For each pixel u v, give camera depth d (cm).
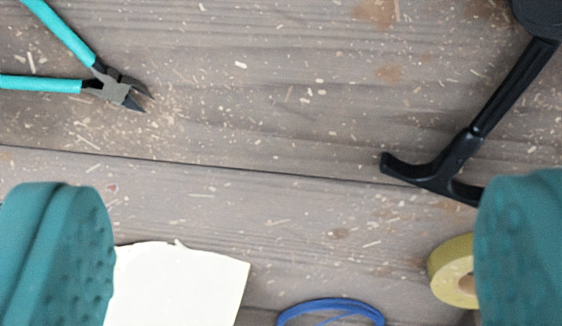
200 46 31.6
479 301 6.9
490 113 29.8
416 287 44.8
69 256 6.6
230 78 32.9
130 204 43.0
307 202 39.6
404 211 38.7
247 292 49.4
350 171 36.8
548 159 33.4
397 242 41.2
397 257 42.5
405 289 45.3
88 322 7.1
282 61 31.5
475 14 27.7
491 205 6.2
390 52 30.0
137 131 37.3
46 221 6.7
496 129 32.5
